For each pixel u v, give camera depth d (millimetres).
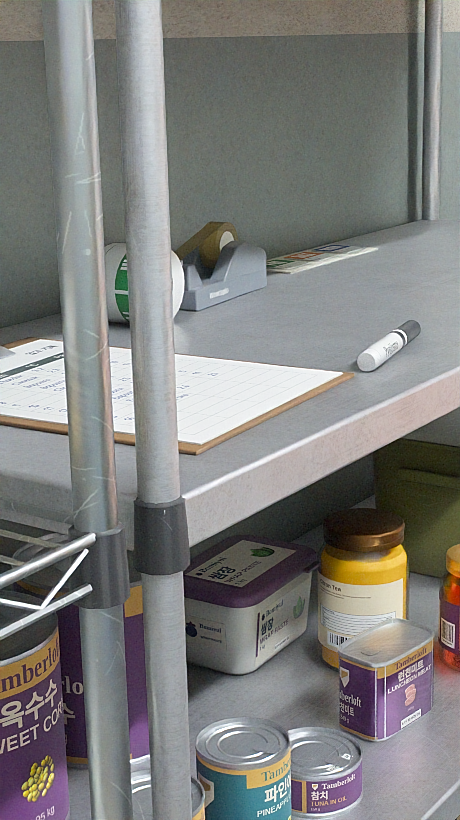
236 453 854
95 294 690
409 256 1608
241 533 1683
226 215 1564
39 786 1083
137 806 960
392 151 1871
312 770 1134
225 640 1370
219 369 1056
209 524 802
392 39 1829
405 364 1076
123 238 1416
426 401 1022
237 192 1576
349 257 1613
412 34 1873
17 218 1283
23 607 682
